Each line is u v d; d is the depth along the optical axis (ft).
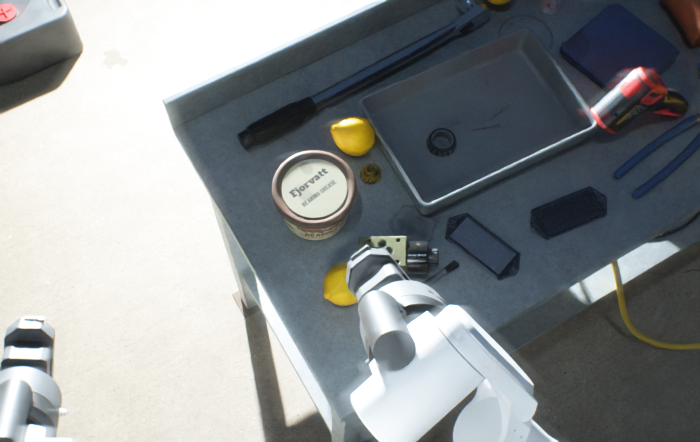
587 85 4.284
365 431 5.406
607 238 3.934
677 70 4.335
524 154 4.094
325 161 3.781
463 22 4.293
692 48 4.395
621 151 4.129
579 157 4.110
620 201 4.016
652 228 3.961
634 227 3.961
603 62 4.282
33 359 3.096
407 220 3.948
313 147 4.098
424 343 2.197
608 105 3.931
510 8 4.475
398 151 4.085
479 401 2.448
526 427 2.281
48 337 3.207
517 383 2.214
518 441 2.294
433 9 4.460
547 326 5.726
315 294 3.786
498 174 3.877
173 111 3.997
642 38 4.350
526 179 4.053
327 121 4.160
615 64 4.279
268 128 4.021
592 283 5.863
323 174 3.754
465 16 4.303
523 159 3.911
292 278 3.815
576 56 4.293
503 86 4.254
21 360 3.083
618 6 4.434
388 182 4.028
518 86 4.256
